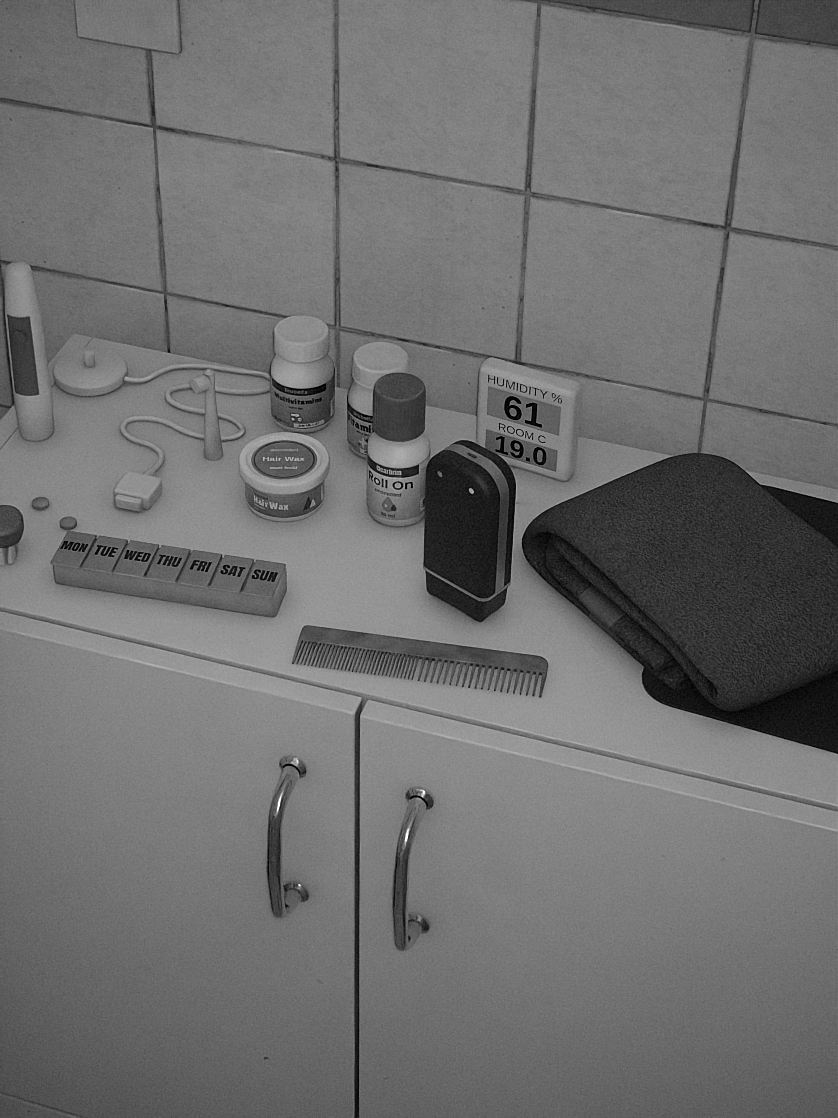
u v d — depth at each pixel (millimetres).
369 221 1642
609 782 1379
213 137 1644
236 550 1546
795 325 1579
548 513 1514
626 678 1446
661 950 1461
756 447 1656
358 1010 1625
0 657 1495
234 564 1496
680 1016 1496
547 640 1475
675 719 1415
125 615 1487
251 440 1654
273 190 1653
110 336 1795
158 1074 1746
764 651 1413
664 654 1430
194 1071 1727
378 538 1561
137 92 1638
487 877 1472
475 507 1422
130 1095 1778
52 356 1829
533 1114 1619
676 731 1406
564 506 1513
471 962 1533
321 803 1480
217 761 1488
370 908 1532
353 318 1703
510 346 1672
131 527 1565
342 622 1486
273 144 1628
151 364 1734
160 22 1582
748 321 1589
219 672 1445
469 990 1553
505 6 1497
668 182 1540
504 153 1569
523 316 1651
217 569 1496
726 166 1518
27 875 1639
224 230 1691
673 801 1371
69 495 1594
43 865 1625
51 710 1512
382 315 1693
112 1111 1802
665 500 1506
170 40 1589
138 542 1513
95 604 1495
